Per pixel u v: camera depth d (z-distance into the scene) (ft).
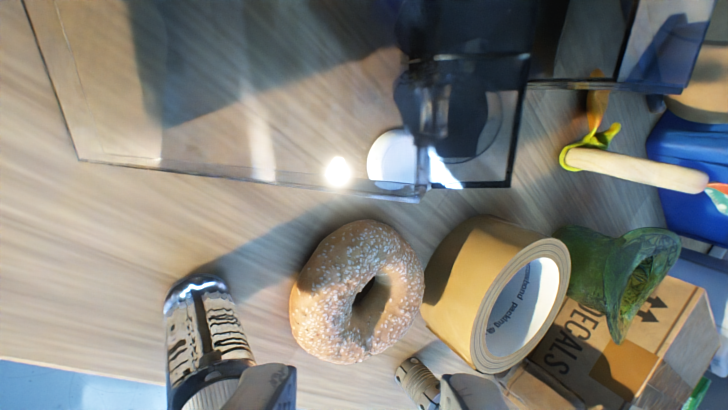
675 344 0.990
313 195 0.574
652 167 0.716
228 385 0.332
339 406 0.781
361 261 0.559
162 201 0.462
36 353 0.444
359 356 0.627
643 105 1.046
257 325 0.600
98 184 0.420
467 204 0.780
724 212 0.734
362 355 0.631
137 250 0.465
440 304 0.734
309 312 0.551
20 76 0.357
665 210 1.389
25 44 0.351
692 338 1.095
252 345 0.608
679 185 0.692
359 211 0.633
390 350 0.809
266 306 0.597
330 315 0.557
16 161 0.376
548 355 1.144
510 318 0.865
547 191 0.930
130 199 0.442
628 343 1.010
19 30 0.346
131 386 3.566
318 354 0.594
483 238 0.723
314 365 0.700
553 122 0.844
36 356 0.445
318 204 0.584
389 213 0.671
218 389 0.325
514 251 0.664
